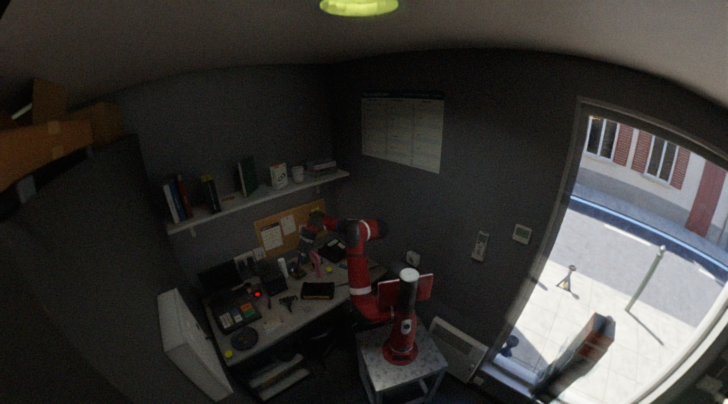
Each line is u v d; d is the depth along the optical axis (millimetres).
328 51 1081
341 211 2049
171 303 526
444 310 1523
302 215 1859
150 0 198
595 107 653
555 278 2609
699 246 2555
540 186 875
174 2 248
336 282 1676
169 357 397
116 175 462
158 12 254
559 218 909
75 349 105
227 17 416
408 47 998
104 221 324
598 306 2063
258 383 1279
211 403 484
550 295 2363
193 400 381
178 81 943
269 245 1726
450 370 1525
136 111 828
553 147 786
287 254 1887
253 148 1423
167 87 911
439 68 1021
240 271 1621
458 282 1366
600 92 573
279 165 1411
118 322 247
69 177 193
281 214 1722
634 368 1212
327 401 1489
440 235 1362
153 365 298
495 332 1257
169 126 1001
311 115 1632
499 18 464
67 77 245
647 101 442
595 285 2377
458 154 1119
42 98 159
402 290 1005
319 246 2067
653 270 1549
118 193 457
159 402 233
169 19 307
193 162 1174
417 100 1174
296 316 1385
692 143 361
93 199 285
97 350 149
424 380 1658
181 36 435
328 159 1745
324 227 1467
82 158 255
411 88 1175
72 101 448
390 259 1771
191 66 839
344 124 1659
